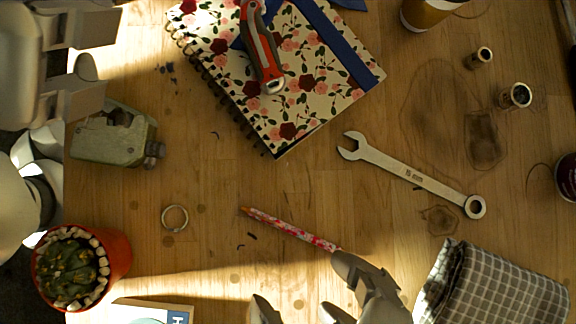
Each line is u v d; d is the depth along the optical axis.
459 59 0.403
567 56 0.409
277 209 0.382
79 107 0.228
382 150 0.391
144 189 0.379
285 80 0.364
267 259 0.376
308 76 0.381
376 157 0.385
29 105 0.185
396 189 0.387
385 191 0.387
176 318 0.347
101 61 0.391
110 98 0.354
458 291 0.311
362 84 0.382
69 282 0.274
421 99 0.397
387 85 0.398
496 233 0.386
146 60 0.393
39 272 0.273
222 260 0.375
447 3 0.315
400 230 0.383
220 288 0.372
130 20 0.396
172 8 0.384
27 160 0.554
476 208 0.388
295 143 0.374
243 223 0.379
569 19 0.394
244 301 0.372
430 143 0.393
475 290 0.312
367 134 0.392
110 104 0.364
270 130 0.375
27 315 1.209
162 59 0.393
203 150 0.385
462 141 0.394
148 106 0.388
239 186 0.383
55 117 0.219
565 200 0.392
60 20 0.192
